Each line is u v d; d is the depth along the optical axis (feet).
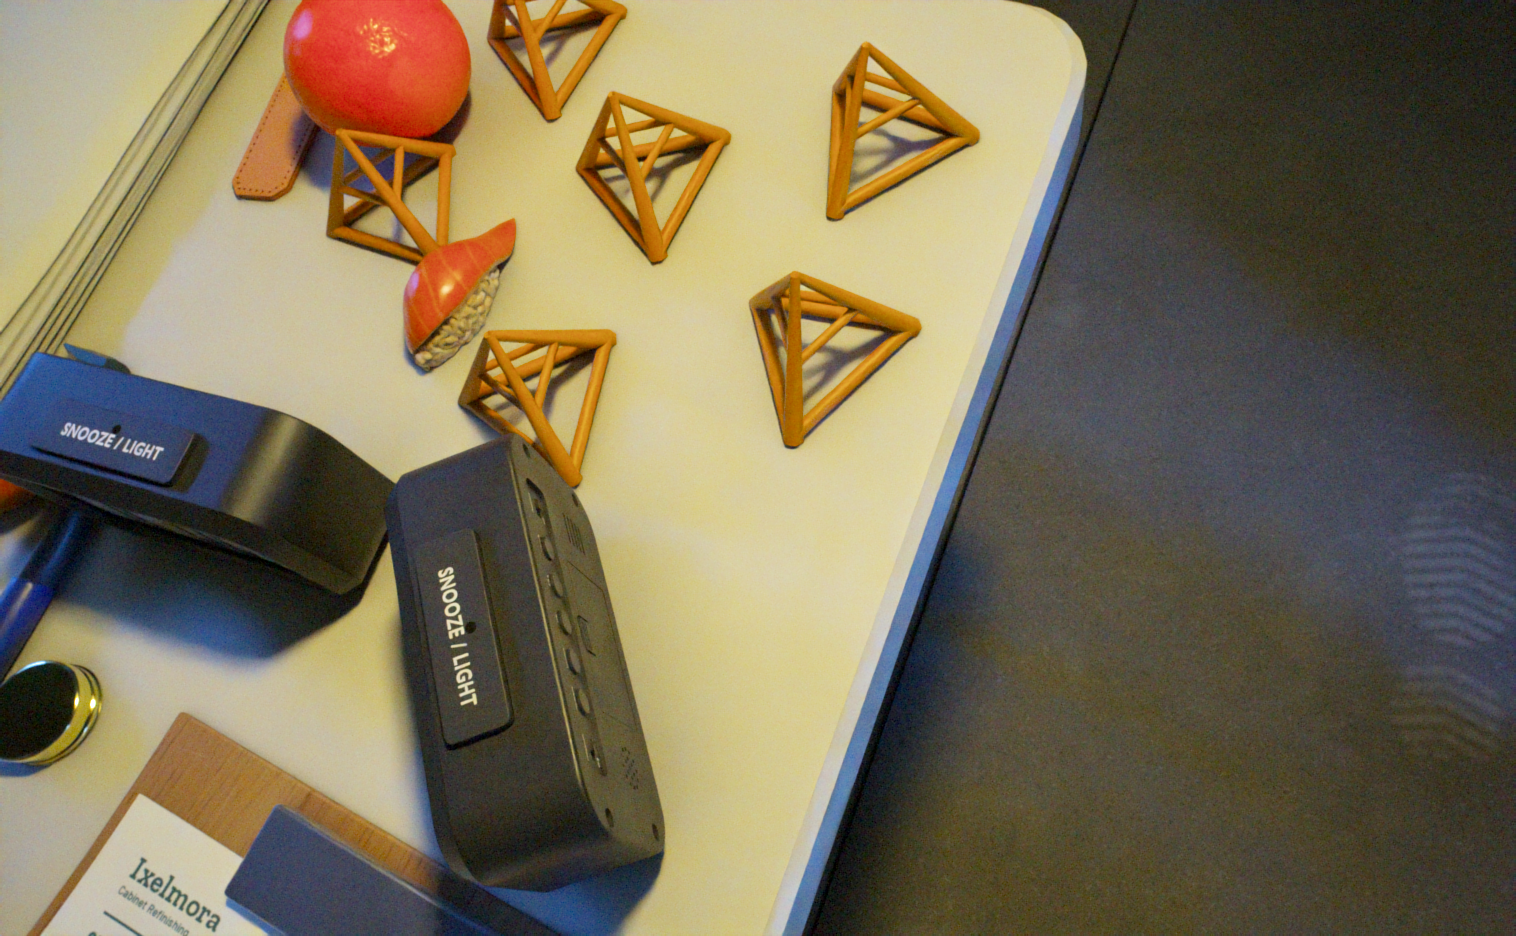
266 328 1.559
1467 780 3.165
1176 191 4.111
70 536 1.452
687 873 1.141
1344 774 3.234
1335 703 3.313
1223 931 3.144
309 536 1.207
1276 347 3.789
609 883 1.154
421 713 1.010
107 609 1.428
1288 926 3.116
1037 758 3.432
